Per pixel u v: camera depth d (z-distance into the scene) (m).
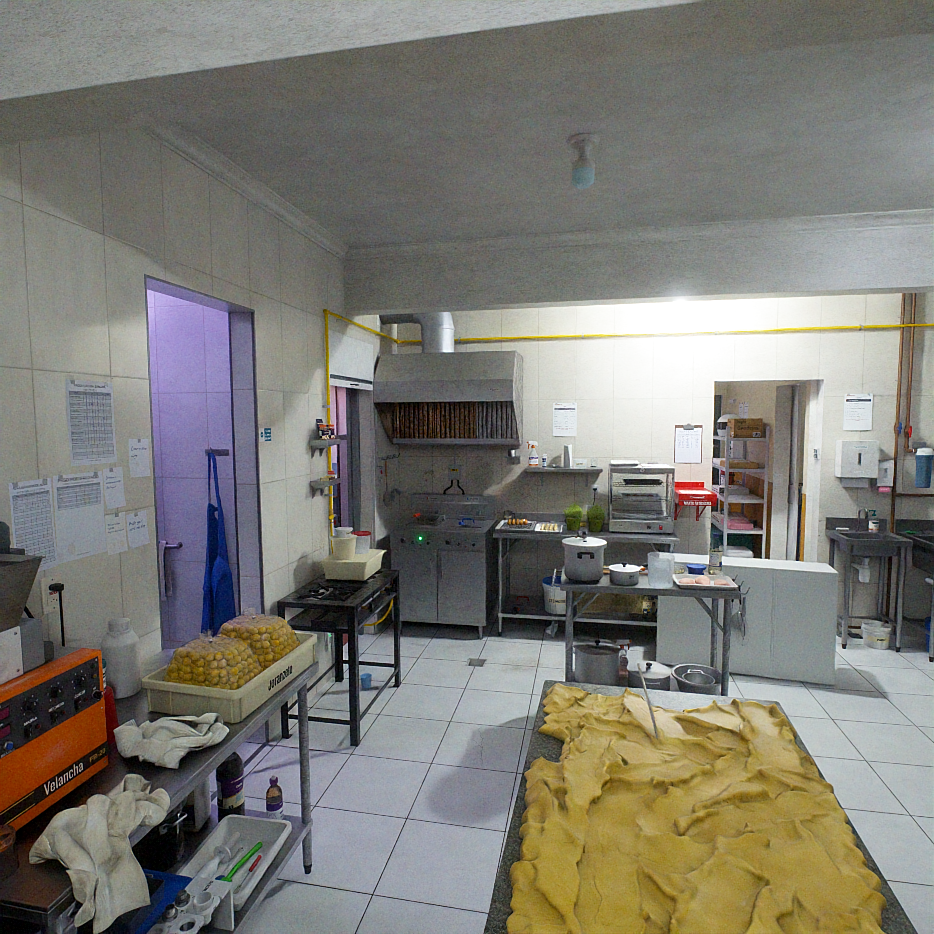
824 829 1.380
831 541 4.918
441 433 5.361
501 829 2.644
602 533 4.860
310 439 3.860
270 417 3.366
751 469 6.155
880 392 4.827
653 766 1.626
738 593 3.196
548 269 4.067
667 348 5.131
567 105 2.356
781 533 6.085
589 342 5.258
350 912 2.197
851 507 4.937
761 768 1.591
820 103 2.341
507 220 3.727
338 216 3.633
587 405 5.304
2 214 1.799
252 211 3.158
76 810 1.345
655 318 5.131
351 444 4.975
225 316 3.499
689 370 5.109
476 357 4.863
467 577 4.883
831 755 3.198
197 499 3.632
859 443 4.774
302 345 3.737
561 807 1.457
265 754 3.250
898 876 2.342
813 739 3.360
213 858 2.164
